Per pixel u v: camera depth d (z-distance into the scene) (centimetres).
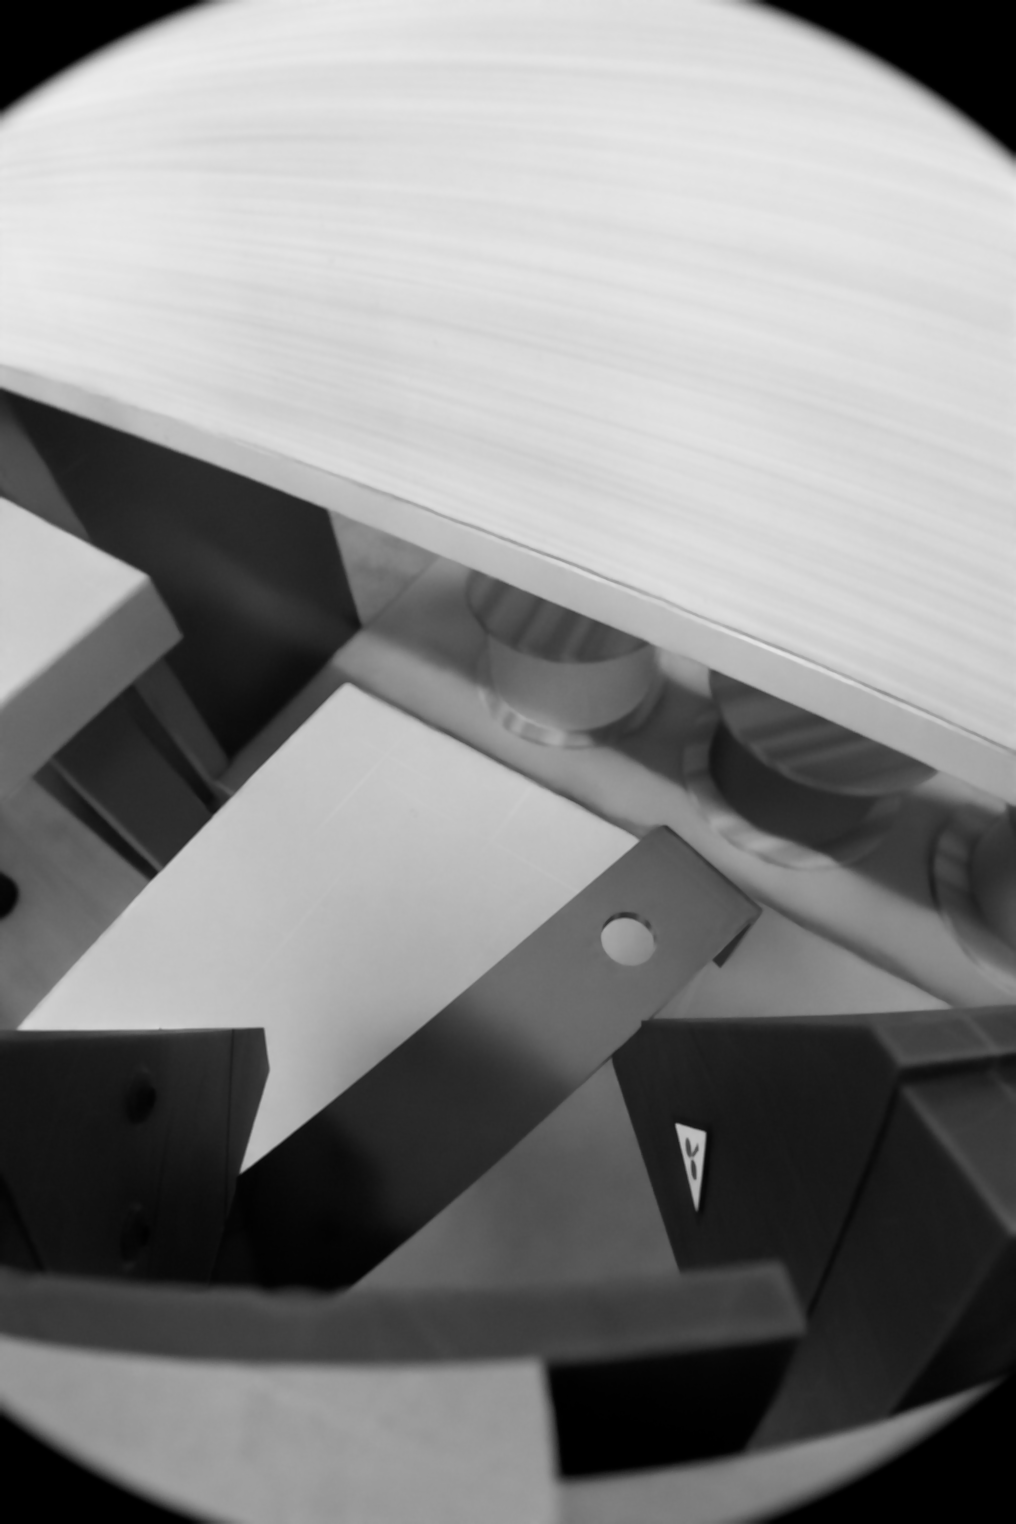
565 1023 12.2
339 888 18.2
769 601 18.0
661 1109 10.9
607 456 17.7
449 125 13.4
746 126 10.6
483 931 17.3
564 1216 13.7
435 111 13.3
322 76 13.8
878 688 17.9
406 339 18.6
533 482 19.8
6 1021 79.0
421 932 17.4
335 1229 10.6
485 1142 11.2
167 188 18.9
